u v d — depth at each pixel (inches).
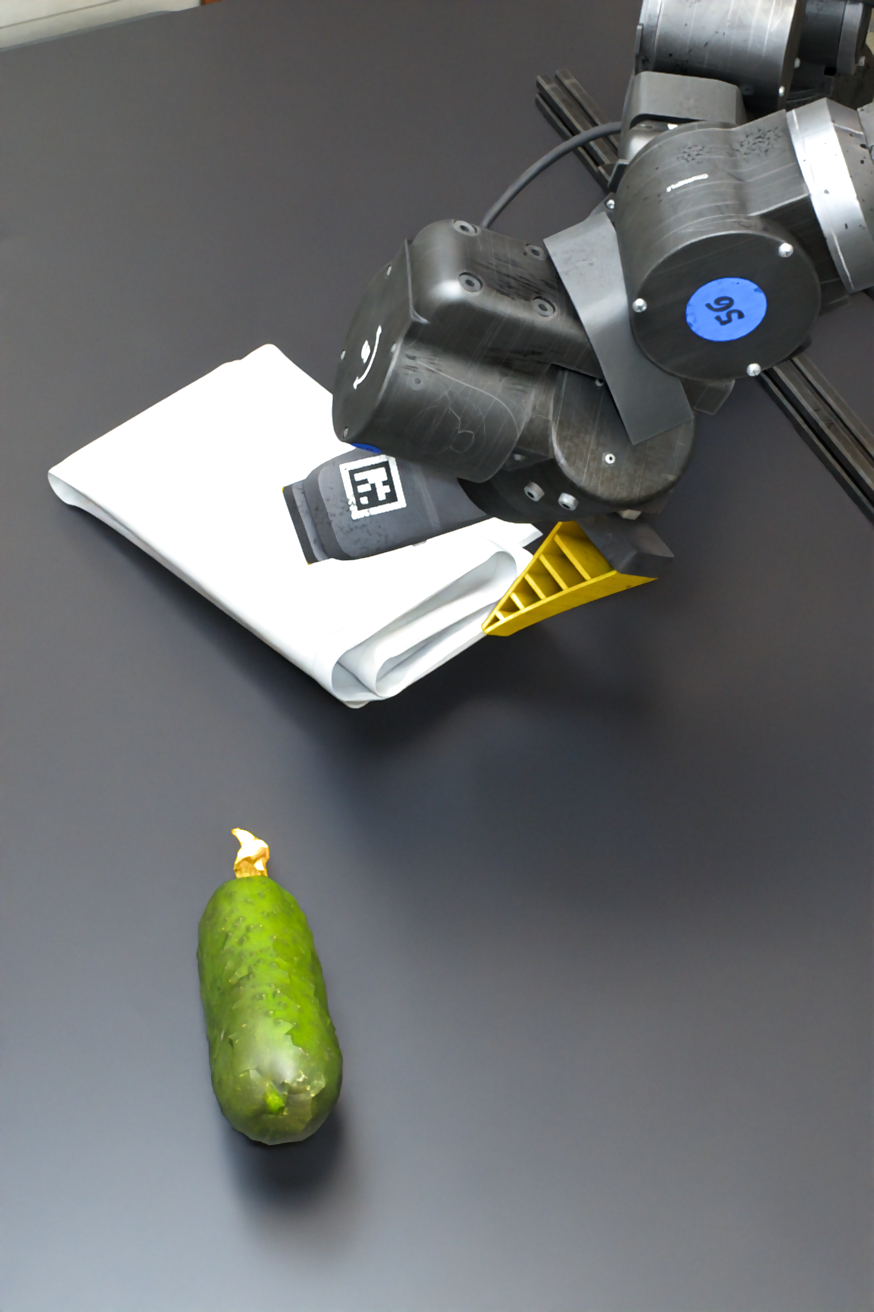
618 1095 33.33
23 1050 33.83
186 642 39.45
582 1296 31.18
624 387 26.37
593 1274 31.40
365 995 34.51
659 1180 32.39
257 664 39.10
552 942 35.17
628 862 36.23
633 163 25.97
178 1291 31.22
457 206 47.95
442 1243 31.71
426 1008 34.35
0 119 50.07
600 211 32.21
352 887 35.88
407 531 30.03
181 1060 33.72
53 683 38.79
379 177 48.64
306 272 46.43
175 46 52.04
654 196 25.29
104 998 34.46
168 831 36.63
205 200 48.08
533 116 50.18
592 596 36.23
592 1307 31.07
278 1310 31.03
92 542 41.11
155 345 44.85
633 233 25.39
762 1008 34.36
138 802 37.04
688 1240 31.75
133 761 37.63
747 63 32.98
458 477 30.03
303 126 49.91
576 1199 32.18
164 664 39.10
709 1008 34.36
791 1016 34.26
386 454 27.01
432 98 50.65
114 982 34.66
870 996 34.51
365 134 49.71
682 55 33.19
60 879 35.98
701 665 39.10
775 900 35.73
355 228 47.43
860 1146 32.76
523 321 25.73
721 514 41.63
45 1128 32.94
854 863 36.22
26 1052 33.81
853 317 45.48
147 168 48.85
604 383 27.30
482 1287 31.27
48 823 36.74
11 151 49.26
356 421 26.57
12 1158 32.61
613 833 36.62
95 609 39.98
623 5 53.24
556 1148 32.73
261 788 37.24
